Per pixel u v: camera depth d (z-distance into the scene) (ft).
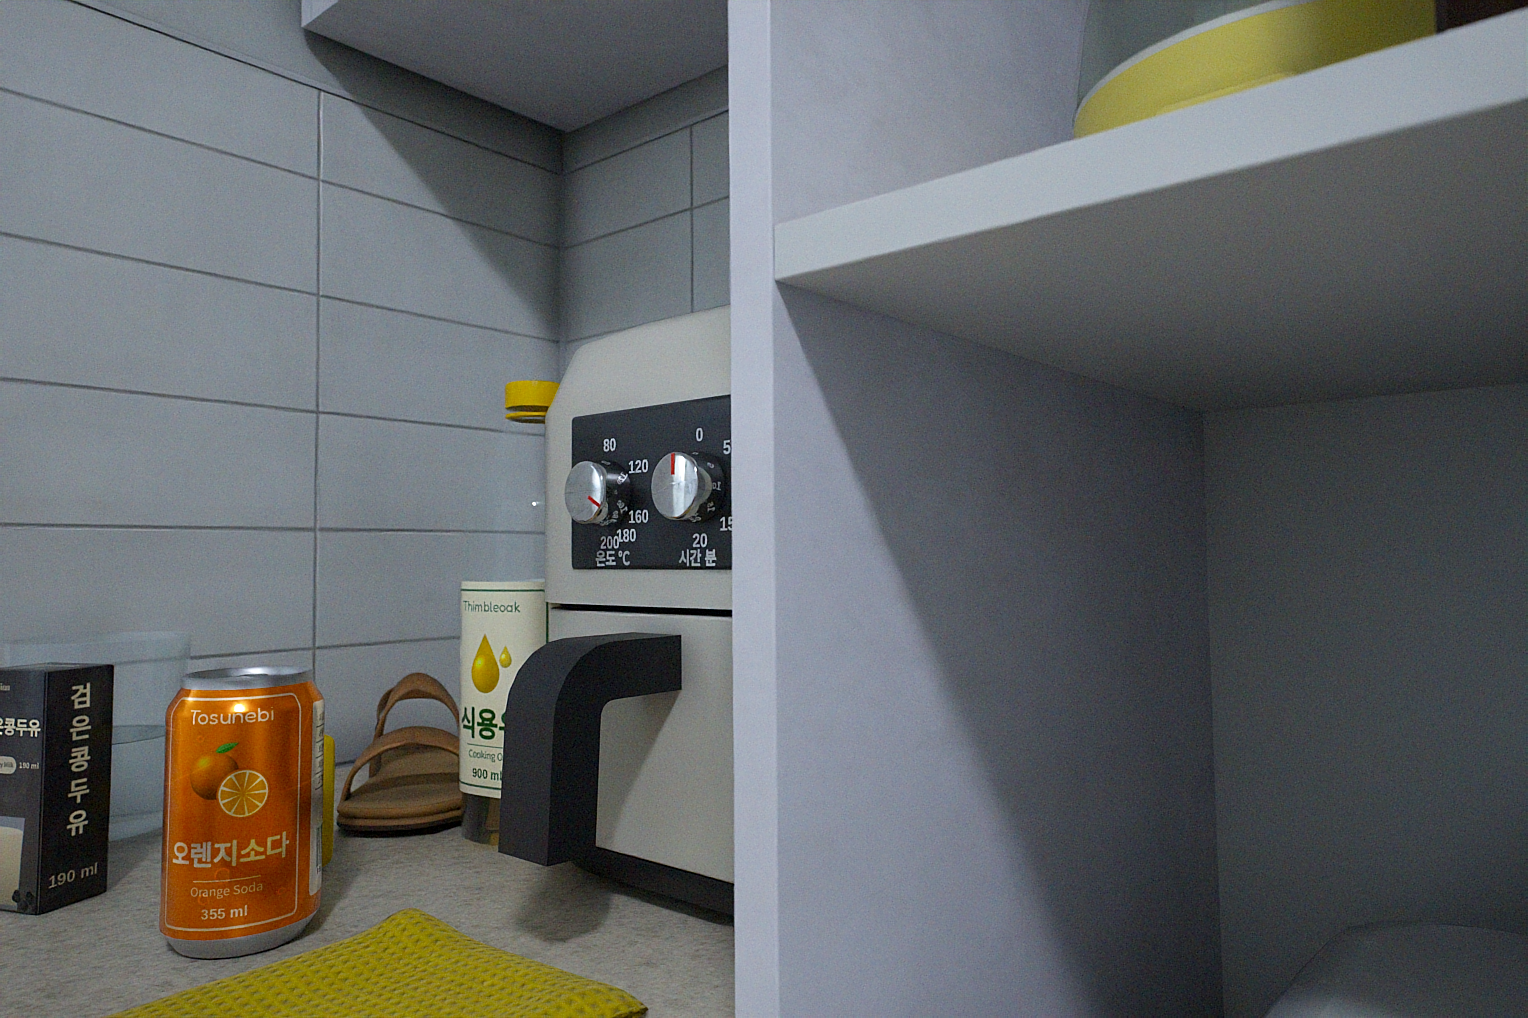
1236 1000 2.024
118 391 2.504
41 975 1.450
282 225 2.817
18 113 2.375
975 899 1.324
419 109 3.150
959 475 1.337
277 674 1.672
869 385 1.186
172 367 2.593
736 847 1.063
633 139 3.329
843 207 1.004
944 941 1.263
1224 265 1.021
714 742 1.556
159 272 2.580
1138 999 1.717
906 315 1.216
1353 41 1.043
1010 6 1.498
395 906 1.703
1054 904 1.496
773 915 1.028
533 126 3.476
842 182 1.160
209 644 2.633
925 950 1.229
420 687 2.523
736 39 1.100
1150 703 1.816
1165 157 0.802
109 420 2.483
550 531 1.851
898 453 1.228
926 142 1.304
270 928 1.500
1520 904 1.745
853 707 1.138
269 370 2.774
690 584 1.600
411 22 2.814
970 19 1.404
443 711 3.131
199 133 2.666
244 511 2.710
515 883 1.813
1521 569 1.756
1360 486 1.912
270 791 1.507
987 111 1.433
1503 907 1.760
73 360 2.433
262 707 1.507
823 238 1.019
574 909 1.676
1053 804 1.507
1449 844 1.810
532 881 1.823
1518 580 1.758
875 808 1.162
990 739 1.372
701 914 1.646
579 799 1.444
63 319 2.421
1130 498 1.783
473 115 3.297
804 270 1.033
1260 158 0.758
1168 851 1.851
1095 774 1.625
